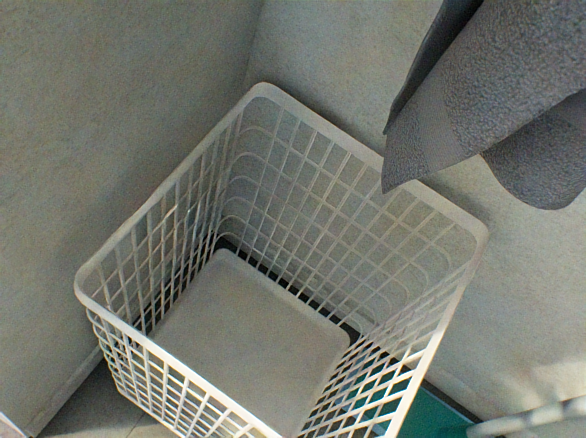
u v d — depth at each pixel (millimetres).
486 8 399
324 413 921
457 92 427
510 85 384
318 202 919
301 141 831
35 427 918
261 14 700
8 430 956
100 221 646
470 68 410
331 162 828
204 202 1026
